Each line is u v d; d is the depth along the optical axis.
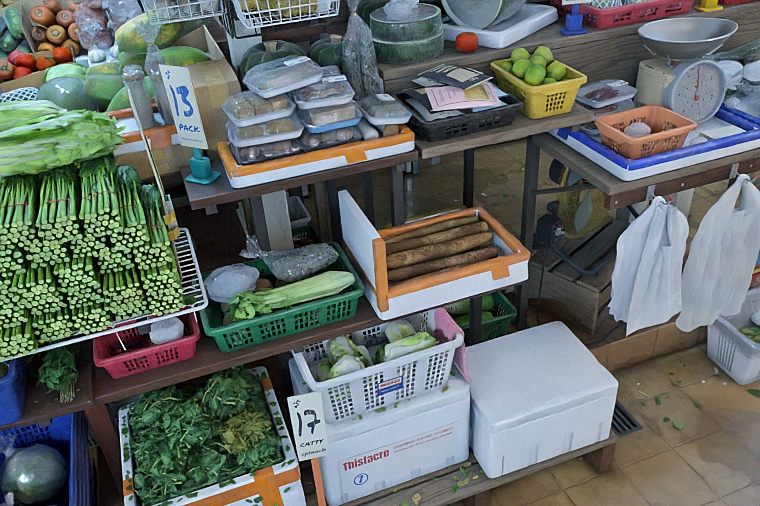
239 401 1.662
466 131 1.698
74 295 1.326
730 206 1.857
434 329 1.853
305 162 1.553
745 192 1.861
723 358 2.388
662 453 2.129
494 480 1.902
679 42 1.786
